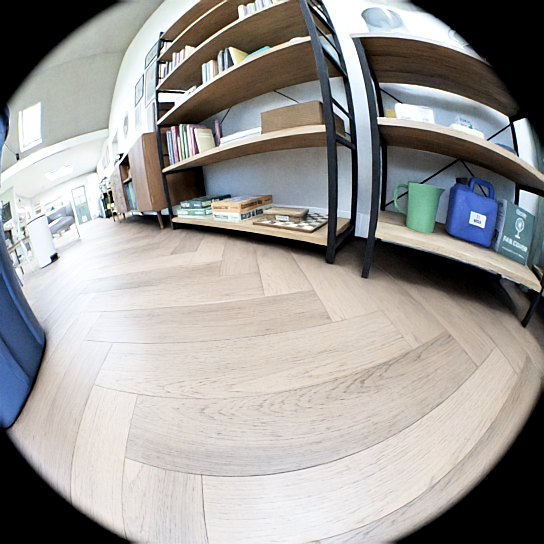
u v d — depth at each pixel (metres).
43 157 1.689
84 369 0.275
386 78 0.362
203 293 0.552
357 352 0.320
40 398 0.138
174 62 0.620
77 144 2.405
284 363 0.324
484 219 0.294
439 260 0.588
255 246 0.848
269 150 0.882
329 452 0.166
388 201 0.710
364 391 0.244
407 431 0.153
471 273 0.463
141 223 1.897
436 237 0.405
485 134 0.214
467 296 0.368
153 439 0.180
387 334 0.342
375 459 0.133
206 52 0.507
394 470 0.103
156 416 0.221
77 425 0.143
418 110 0.268
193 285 0.597
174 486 0.112
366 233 0.837
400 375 0.249
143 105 1.543
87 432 0.142
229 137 0.740
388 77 0.349
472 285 0.403
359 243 0.794
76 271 0.843
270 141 0.616
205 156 0.807
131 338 0.387
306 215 0.820
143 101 1.508
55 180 4.108
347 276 0.565
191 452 0.173
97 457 0.105
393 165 0.618
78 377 0.249
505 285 0.328
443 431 0.117
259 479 0.139
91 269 0.833
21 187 2.069
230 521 0.070
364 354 0.312
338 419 0.211
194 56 0.519
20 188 2.052
